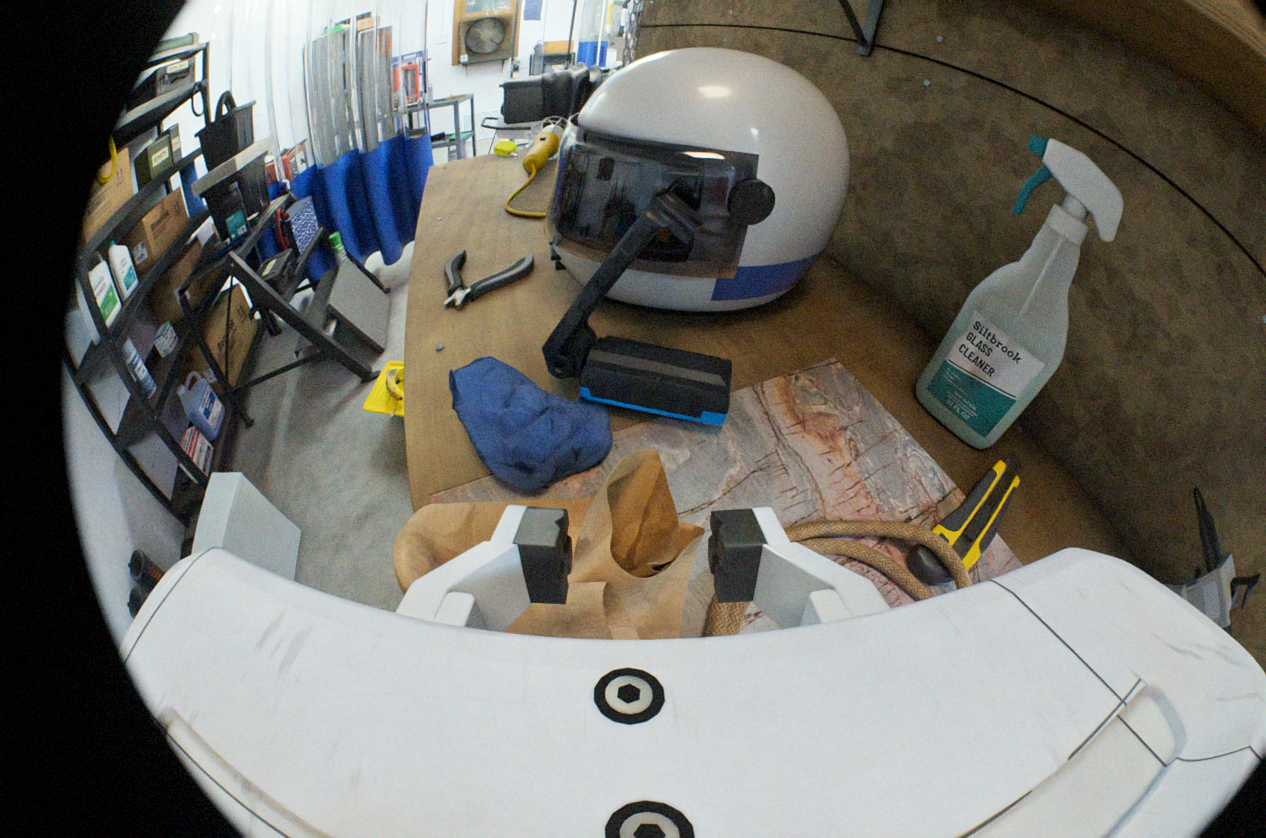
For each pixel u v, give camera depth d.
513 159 0.735
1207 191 0.140
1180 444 0.222
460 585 0.058
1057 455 0.363
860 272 0.556
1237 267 0.133
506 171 0.678
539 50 3.528
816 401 0.359
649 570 0.166
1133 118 0.179
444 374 0.309
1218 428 0.179
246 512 0.557
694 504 0.271
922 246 0.456
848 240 0.555
